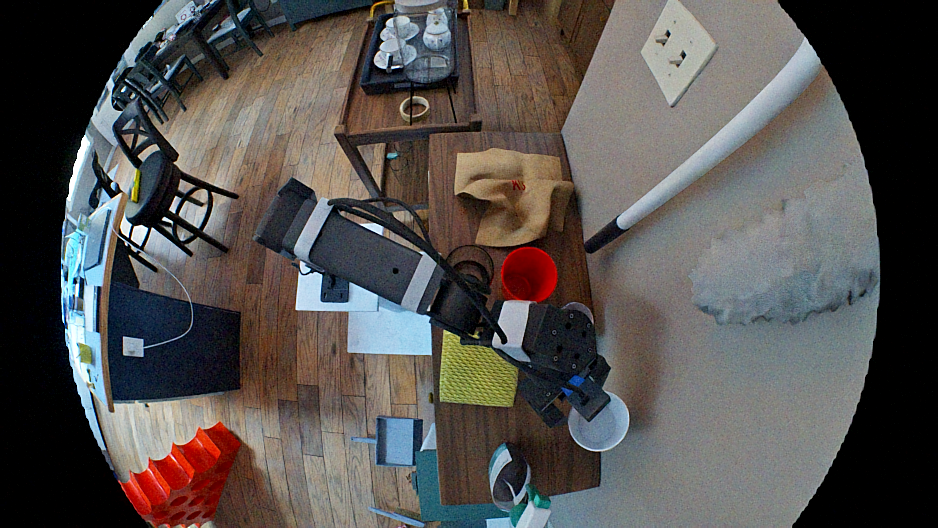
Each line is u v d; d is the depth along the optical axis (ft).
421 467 2.778
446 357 1.838
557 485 1.653
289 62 5.995
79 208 3.708
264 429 3.970
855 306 0.246
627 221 1.228
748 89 0.536
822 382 0.341
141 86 3.761
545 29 6.322
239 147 5.298
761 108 0.428
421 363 4.344
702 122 0.800
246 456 3.811
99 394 1.168
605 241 1.480
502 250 2.030
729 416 0.709
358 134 2.399
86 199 4.260
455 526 3.289
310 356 4.314
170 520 1.738
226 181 5.082
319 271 1.857
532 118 5.458
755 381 0.621
